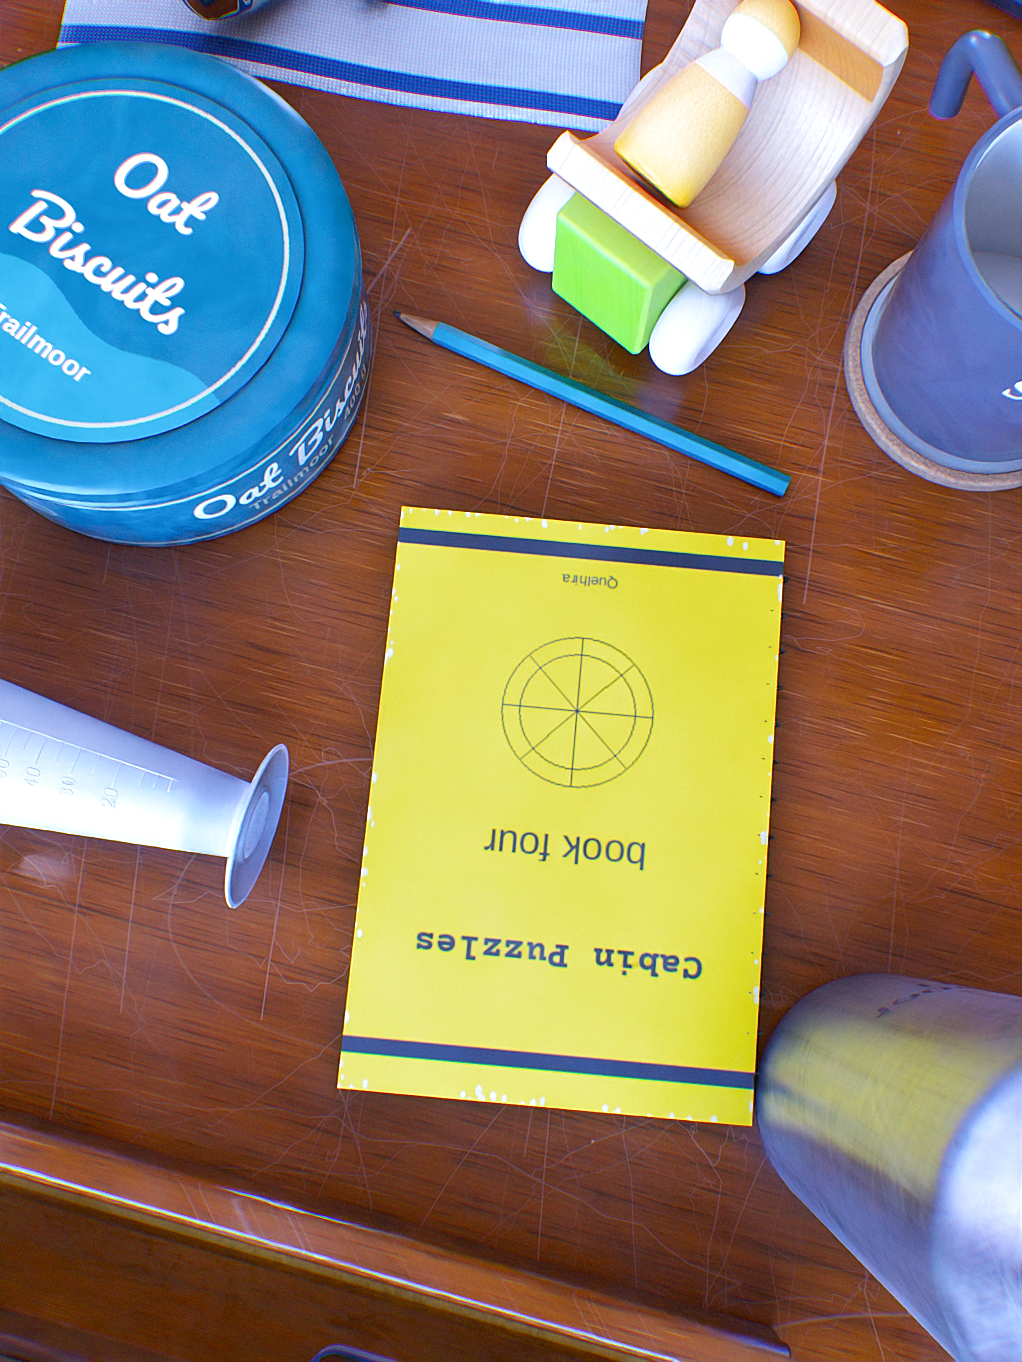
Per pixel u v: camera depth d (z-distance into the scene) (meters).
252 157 0.400
